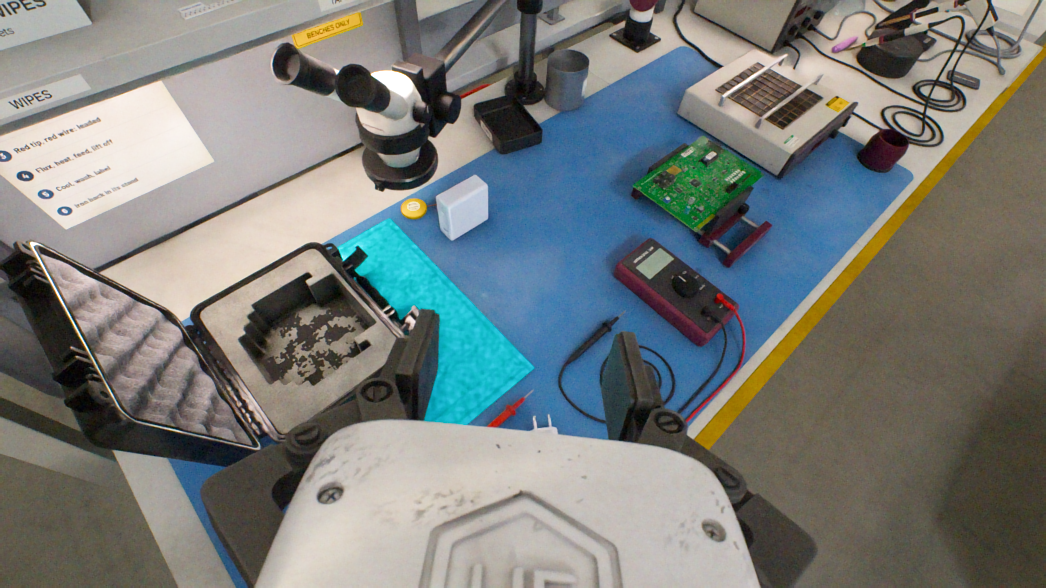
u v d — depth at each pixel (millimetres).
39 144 562
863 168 952
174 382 470
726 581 95
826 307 1872
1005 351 1811
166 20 387
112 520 1330
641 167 914
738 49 1170
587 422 636
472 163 892
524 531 98
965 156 2440
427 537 94
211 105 664
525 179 878
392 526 95
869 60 1139
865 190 917
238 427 508
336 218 803
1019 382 1742
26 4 348
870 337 1809
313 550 91
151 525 542
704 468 118
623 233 821
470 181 752
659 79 1077
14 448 796
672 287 717
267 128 740
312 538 93
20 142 550
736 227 844
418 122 561
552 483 108
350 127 842
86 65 351
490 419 630
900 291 1938
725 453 1535
